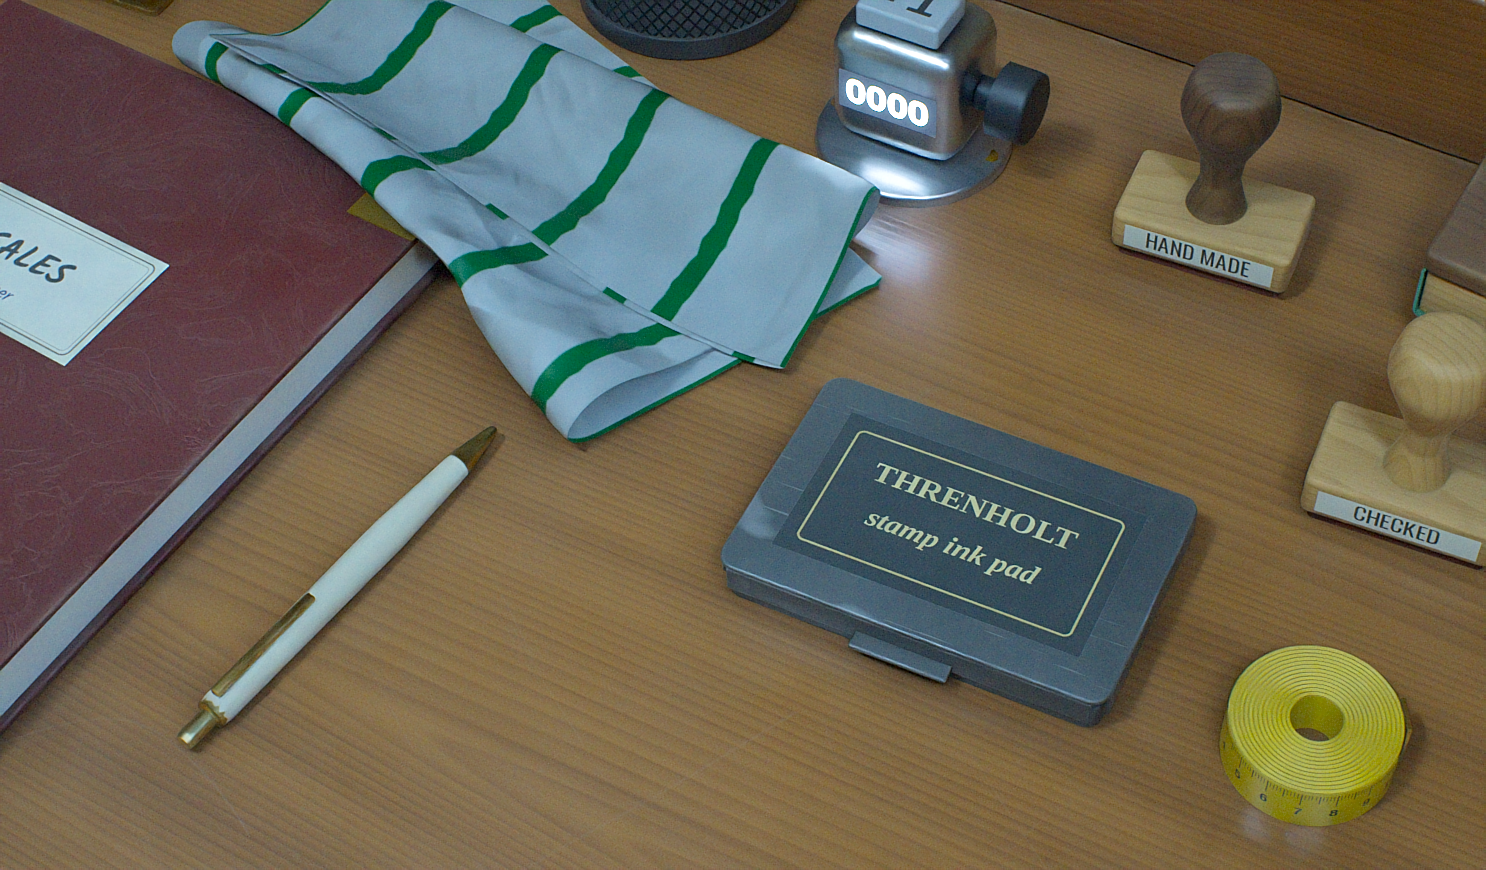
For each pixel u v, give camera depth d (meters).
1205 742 0.651
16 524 0.678
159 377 0.713
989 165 0.795
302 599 0.676
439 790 0.648
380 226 0.751
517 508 0.712
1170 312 0.755
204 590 0.695
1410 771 0.642
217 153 0.777
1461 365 0.638
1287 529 0.698
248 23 0.864
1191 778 0.643
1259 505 0.704
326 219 0.755
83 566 0.667
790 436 0.727
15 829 0.643
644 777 0.649
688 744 0.656
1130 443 0.721
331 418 0.737
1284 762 0.627
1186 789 0.641
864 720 0.659
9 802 0.649
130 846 0.639
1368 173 0.795
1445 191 0.788
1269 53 0.808
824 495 0.690
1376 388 0.732
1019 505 0.685
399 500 0.703
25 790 0.651
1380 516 0.682
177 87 0.800
